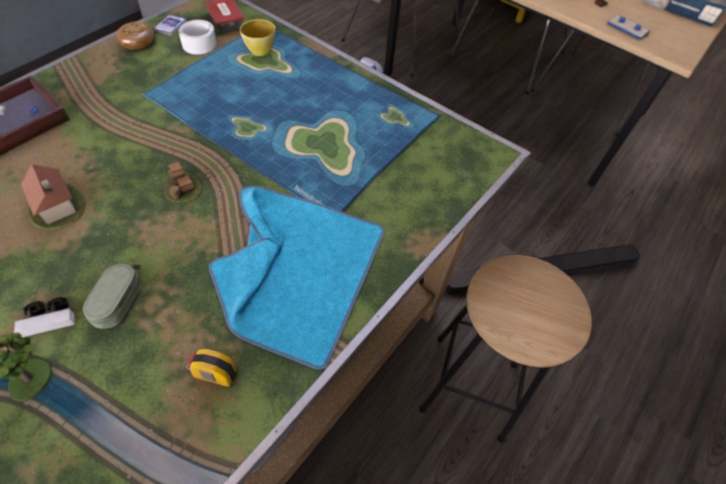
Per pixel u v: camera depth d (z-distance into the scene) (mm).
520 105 2758
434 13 3303
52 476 740
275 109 1272
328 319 917
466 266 2086
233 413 811
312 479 1568
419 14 3286
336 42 3043
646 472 1622
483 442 1661
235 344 883
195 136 1199
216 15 1453
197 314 915
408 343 1860
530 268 1302
